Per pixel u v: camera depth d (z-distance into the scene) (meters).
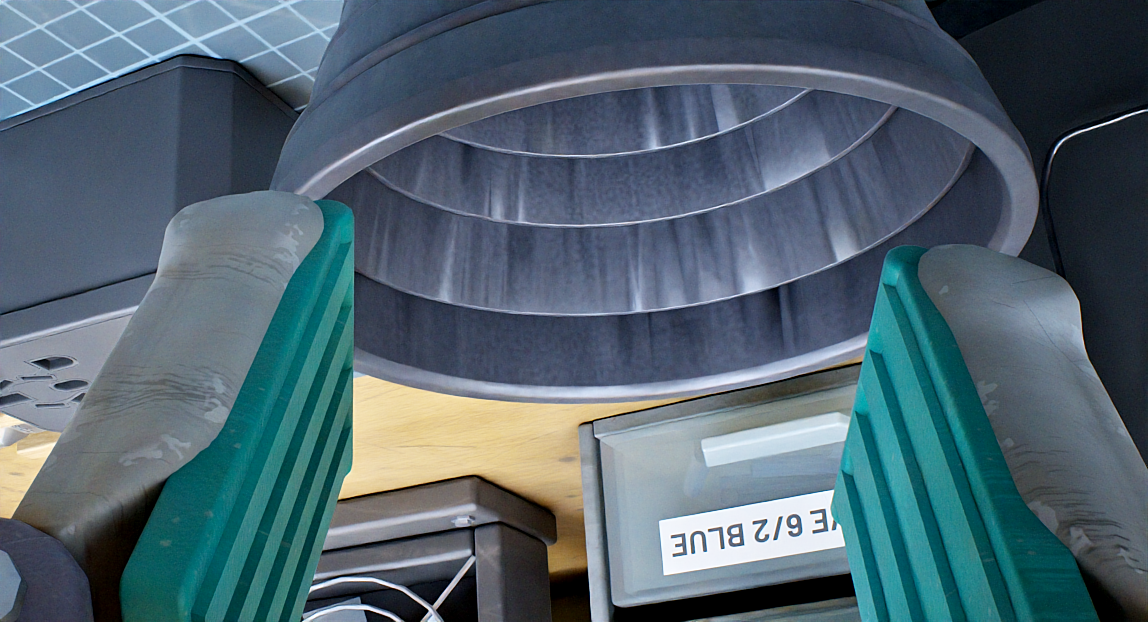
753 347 0.207
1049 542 0.072
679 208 0.214
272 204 0.103
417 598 0.535
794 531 0.411
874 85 0.133
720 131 0.212
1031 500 0.075
